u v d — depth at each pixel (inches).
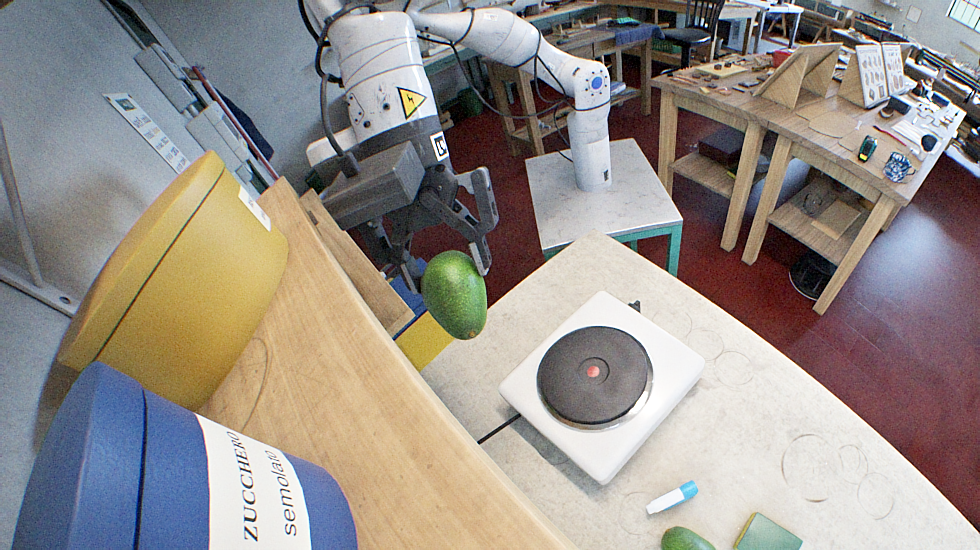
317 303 5.39
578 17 83.79
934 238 78.08
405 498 4.22
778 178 49.62
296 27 33.91
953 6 75.22
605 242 26.09
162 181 7.45
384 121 7.03
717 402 21.76
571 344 19.50
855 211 59.96
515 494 4.36
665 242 72.22
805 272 65.25
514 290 24.57
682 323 23.59
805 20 141.53
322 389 4.75
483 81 95.74
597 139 26.19
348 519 3.99
